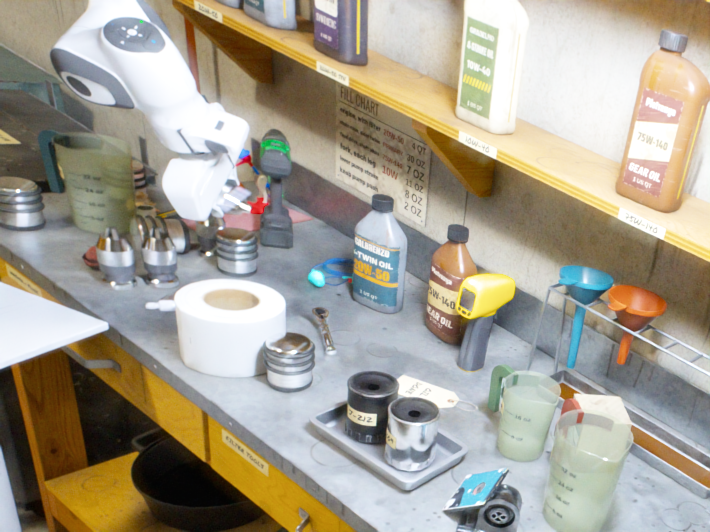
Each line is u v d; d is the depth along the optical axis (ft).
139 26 3.628
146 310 4.419
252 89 6.026
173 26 6.322
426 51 4.876
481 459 3.980
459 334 4.879
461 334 4.892
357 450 3.657
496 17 3.844
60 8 7.189
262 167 5.019
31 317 3.960
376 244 4.796
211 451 4.182
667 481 4.217
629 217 3.590
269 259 5.306
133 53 3.576
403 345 4.770
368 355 4.574
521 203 4.842
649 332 4.591
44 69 7.752
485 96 4.051
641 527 3.825
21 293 4.114
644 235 4.380
